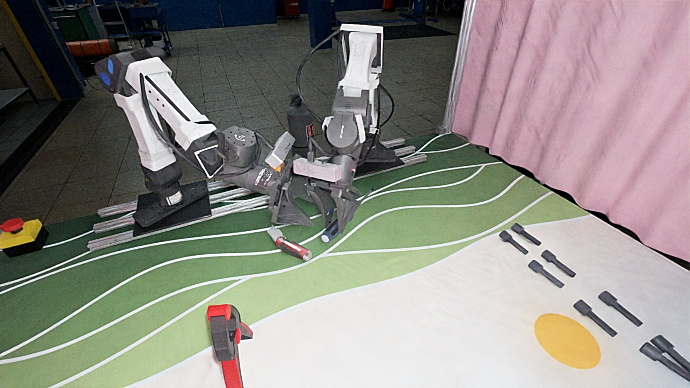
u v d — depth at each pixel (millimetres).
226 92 4575
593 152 859
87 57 5713
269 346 589
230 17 8974
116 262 766
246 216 898
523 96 998
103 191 2581
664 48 662
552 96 925
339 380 538
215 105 4150
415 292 679
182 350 586
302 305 659
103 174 2797
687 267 1834
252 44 7390
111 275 733
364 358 568
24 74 4272
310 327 618
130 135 3446
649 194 763
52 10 5428
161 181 799
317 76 5149
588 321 617
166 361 570
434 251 775
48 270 749
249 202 918
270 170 639
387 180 1033
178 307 660
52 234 852
